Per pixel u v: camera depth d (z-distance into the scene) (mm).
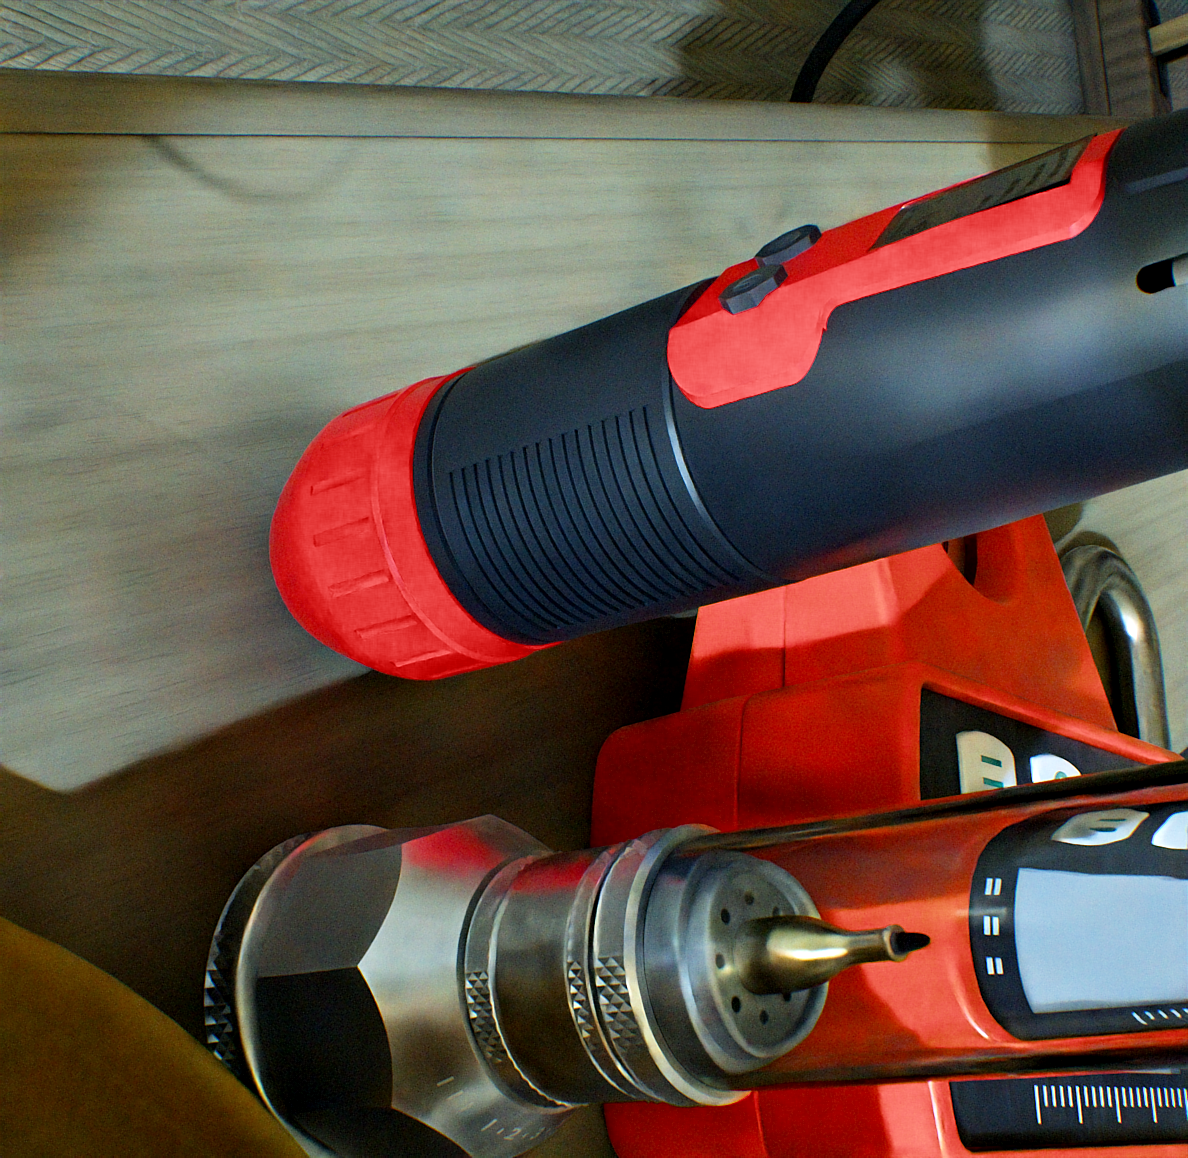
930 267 189
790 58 2178
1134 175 178
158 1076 213
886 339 191
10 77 249
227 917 241
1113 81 2881
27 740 225
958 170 484
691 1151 282
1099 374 181
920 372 190
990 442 189
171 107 266
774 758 285
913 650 296
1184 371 177
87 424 242
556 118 343
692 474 209
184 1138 216
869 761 273
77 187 249
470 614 236
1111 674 492
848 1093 264
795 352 197
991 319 185
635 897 207
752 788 285
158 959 233
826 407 196
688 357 206
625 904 207
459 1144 225
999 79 2685
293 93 291
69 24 1312
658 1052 204
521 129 333
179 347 258
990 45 2685
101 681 235
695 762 295
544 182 335
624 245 352
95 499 241
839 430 196
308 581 245
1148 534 536
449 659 246
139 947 231
